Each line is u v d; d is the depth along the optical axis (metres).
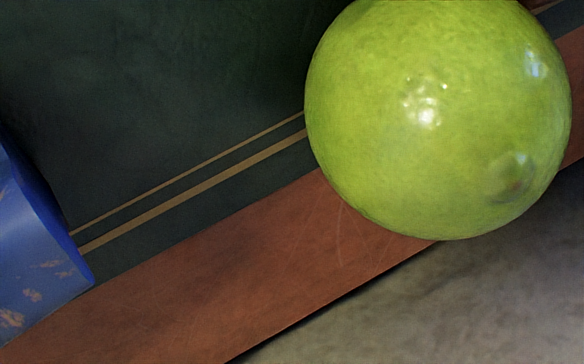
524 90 0.181
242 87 0.220
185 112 0.216
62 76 0.200
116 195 0.218
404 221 0.192
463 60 0.179
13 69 0.195
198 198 0.228
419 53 0.181
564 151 0.194
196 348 0.249
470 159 0.179
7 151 0.173
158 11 0.203
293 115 0.229
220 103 0.219
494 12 0.186
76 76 0.201
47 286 0.160
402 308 0.289
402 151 0.181
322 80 0.194
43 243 0.156
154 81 0.209
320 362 0.281
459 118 0.178
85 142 0.209
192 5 0.205
